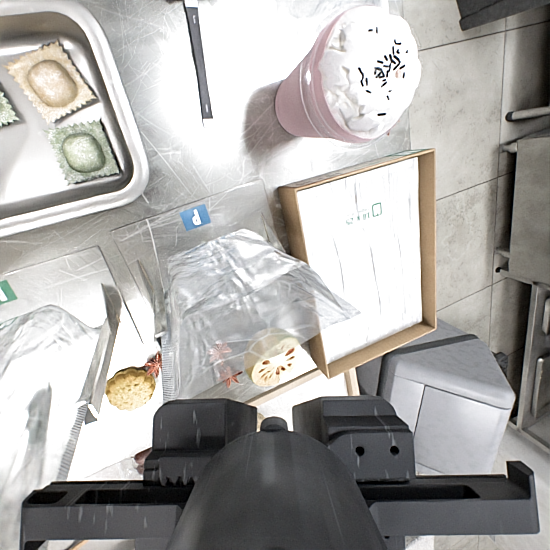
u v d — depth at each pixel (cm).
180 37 29.7
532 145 137.7
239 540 5.2
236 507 6.2
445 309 184.2
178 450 12.0
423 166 39.8
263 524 5.5
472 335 99.7
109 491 10.9
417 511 9.7
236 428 13.9
